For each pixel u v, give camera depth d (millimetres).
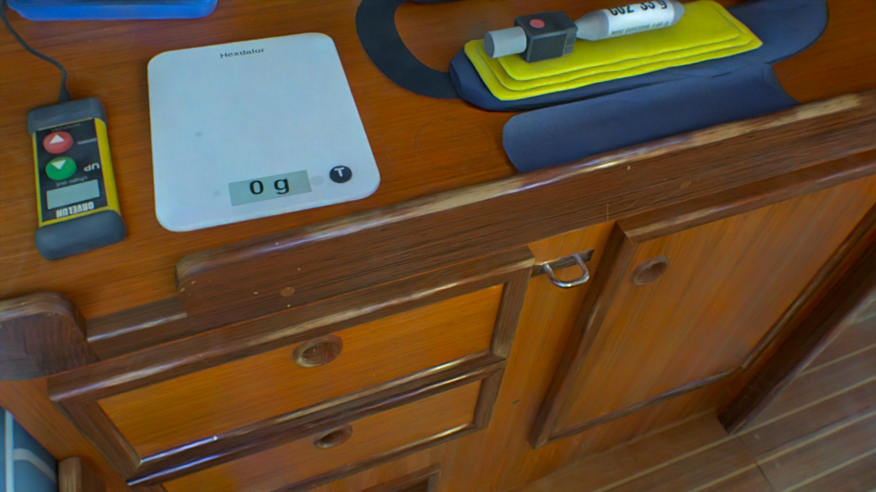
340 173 520
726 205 628
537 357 782
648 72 615
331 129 555
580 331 735
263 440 646
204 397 557
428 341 626
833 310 963
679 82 617
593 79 592
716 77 632
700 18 650
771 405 1323
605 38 607
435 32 681
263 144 540
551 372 834
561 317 723
